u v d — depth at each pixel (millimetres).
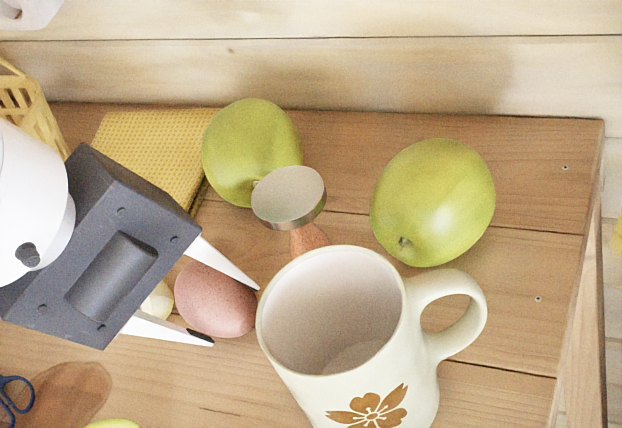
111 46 832
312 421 539
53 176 423
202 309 617
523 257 619
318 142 768
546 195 650
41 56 887
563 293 590
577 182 649
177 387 638
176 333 596
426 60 700
